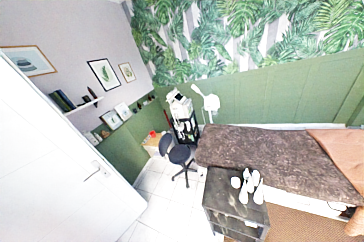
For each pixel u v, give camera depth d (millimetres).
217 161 1022
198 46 1776
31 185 742
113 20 1705
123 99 1826
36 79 1015
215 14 1498
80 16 1328
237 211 667
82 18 1346
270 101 1871
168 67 2146
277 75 1641
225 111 2261
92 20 1444
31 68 985
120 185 1172
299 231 987
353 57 1302
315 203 874
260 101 1925
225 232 972
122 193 1208
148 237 1242
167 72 2212
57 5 1152
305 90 1621
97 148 1356
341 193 690
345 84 1452
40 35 1043
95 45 1468
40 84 1035
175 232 1215
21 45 937
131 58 1996
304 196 831
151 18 1780
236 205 692
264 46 1511
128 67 1920
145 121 2122
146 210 1479
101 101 1517
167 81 2326
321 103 1650
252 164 957
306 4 1206
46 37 1077
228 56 1715
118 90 1749
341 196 686
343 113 1621
